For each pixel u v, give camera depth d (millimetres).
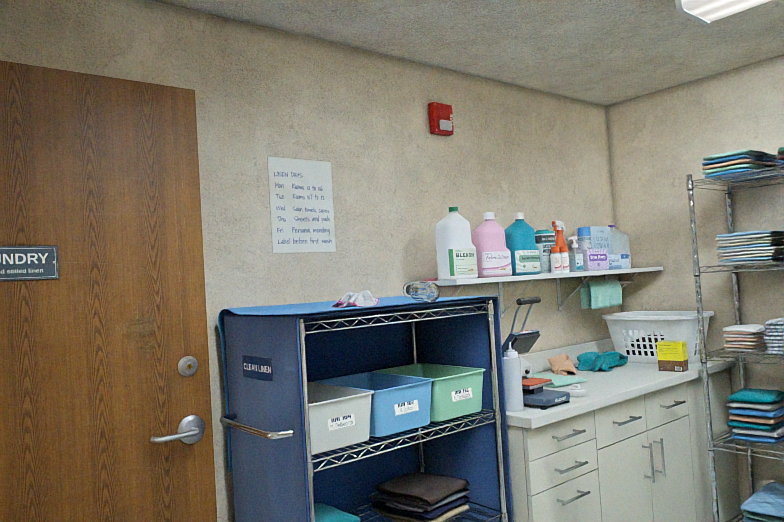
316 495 2275
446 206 2874
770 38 2789
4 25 1796
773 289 3097
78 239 1716
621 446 2581
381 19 2332
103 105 1781
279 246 2311
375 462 2448
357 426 1898
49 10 1873
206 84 2173
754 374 3175
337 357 2375
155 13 2076
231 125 2223
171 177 1891
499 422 2228
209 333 2121
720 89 3266
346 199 2520
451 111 2881
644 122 3595
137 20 2037
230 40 2242
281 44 2375
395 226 2673
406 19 2346
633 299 3678
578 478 2382
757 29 2670
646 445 2704
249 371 1938
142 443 1788
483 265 2693
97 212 1752
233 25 2253
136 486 1770
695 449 2977
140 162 1836
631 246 3678
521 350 2490
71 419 1677
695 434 2986
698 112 3357
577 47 2751
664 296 3531
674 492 2827
